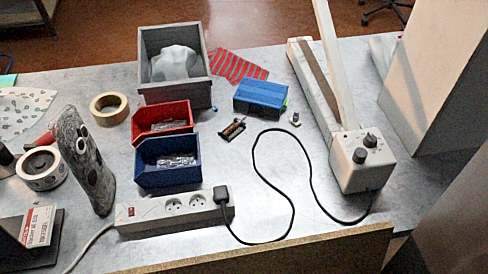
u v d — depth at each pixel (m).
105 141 0.972
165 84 0.945
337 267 0.802
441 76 0.783
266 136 0.987
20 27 2.634
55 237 0.779
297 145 0.967
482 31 0.657
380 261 0.831
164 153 0.930
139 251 0.771
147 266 0.703
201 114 1.041
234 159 0.934
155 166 0.913
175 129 0.902
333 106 0.966
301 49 1.142
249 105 1.017
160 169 0.821
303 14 3.029
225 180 0.891
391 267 0.865
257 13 3.035
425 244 0.709
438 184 0.888
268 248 0.726
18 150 0.949
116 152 0.947
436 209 0.658
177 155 0.928
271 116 1.030
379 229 0.755
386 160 0.792
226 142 0.972
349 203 0.851
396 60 0.946
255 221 0.819
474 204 0.561
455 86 0.753
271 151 0.953
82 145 0.677
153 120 0.996
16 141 0.970
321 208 0.838
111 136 0.983
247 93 1.034
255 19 2.974
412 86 0.892
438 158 0.941
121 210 0.788
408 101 0.918
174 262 0.708
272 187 0.876
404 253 0.795
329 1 3.172
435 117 0.824
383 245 0.794
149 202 0.802
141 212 0.785
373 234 0.761
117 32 2.838
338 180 0.869
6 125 0.989
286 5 3.124
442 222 0.646
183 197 0.811
